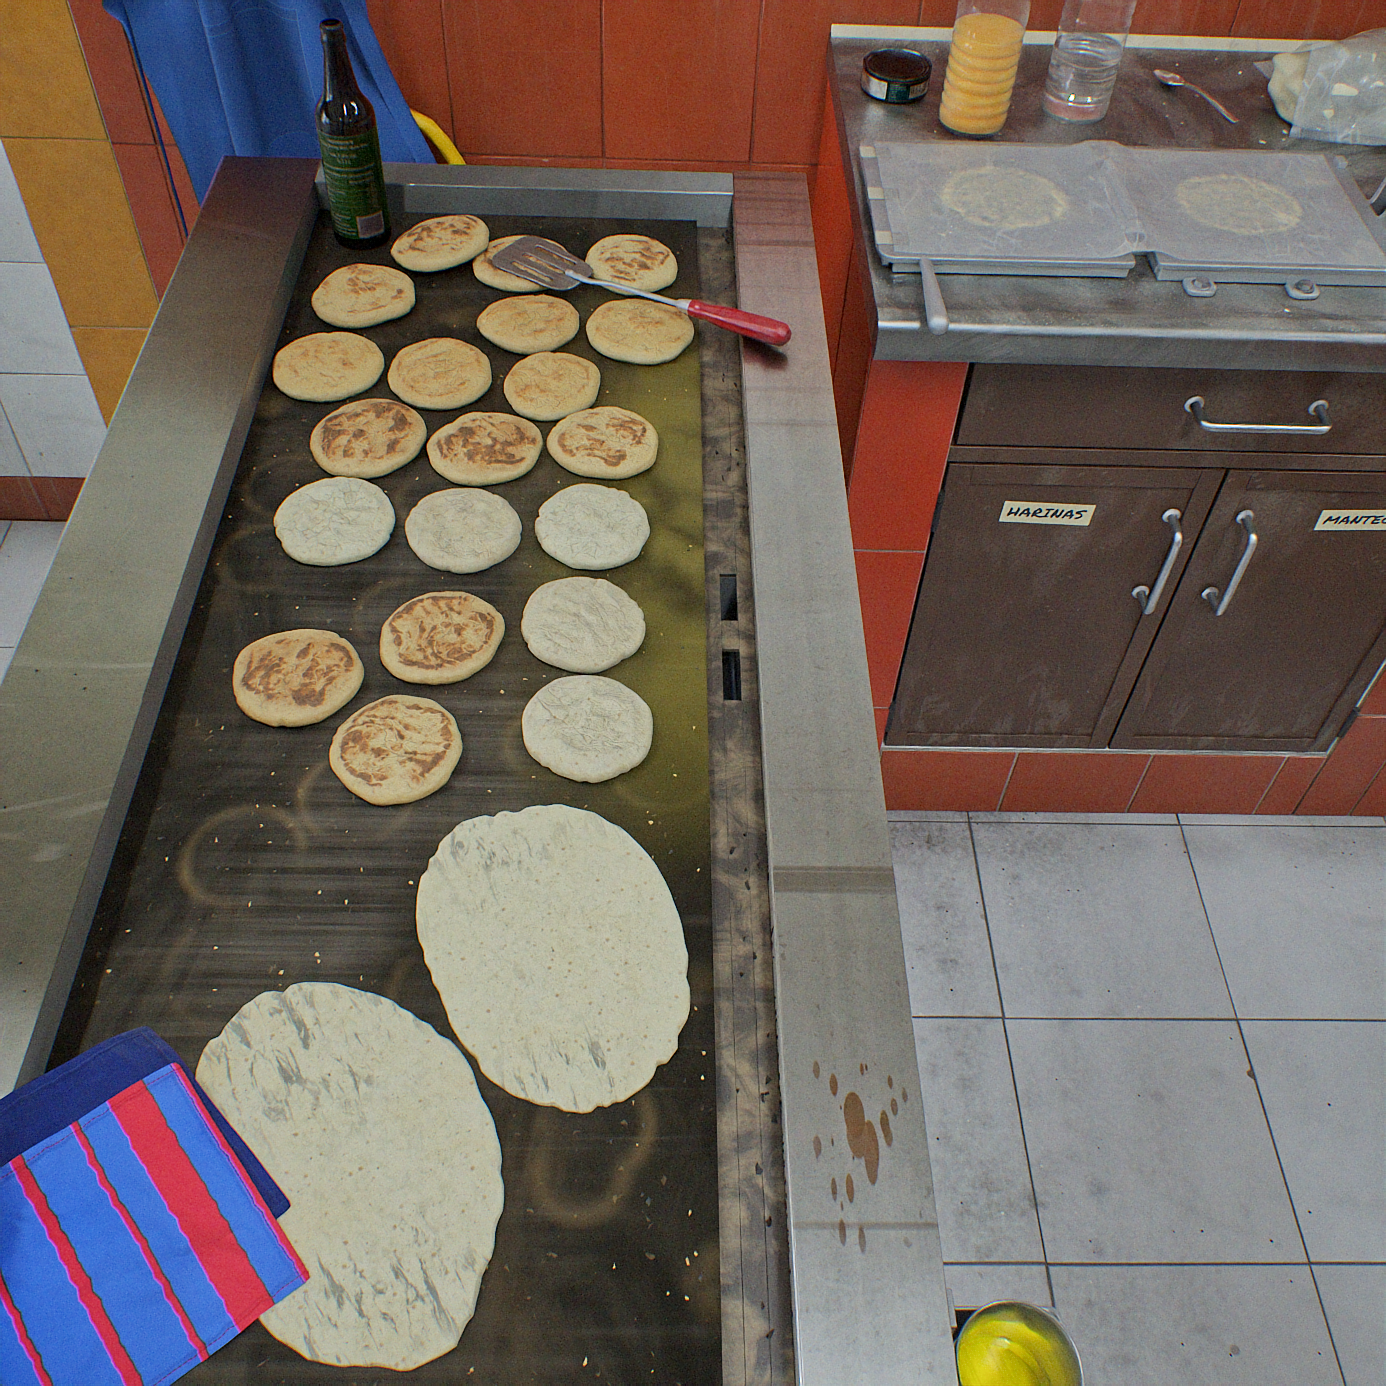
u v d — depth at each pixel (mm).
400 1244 764
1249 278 1435
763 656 1026
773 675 1014
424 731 990
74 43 1793
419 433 1212
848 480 1583
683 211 1481
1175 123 1667
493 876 925
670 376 1304
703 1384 729
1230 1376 1577
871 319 1409
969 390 1489
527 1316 747
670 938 899
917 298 1398
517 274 1375
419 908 908
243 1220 768
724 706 1047
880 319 1370
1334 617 1778
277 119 1816
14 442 2294
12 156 1910
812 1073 809
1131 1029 1860
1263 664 1847
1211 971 1924
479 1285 754
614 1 1761
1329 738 1966
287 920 902
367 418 1220
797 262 1379
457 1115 814
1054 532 1656
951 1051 1828
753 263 1374
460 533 1128
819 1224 752
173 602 1040
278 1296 743
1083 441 1544
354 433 1203
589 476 1198
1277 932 1969
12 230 1996
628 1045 849
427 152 1847
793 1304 734
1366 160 1625
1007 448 1551
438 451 1198
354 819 957
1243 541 1672
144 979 870
